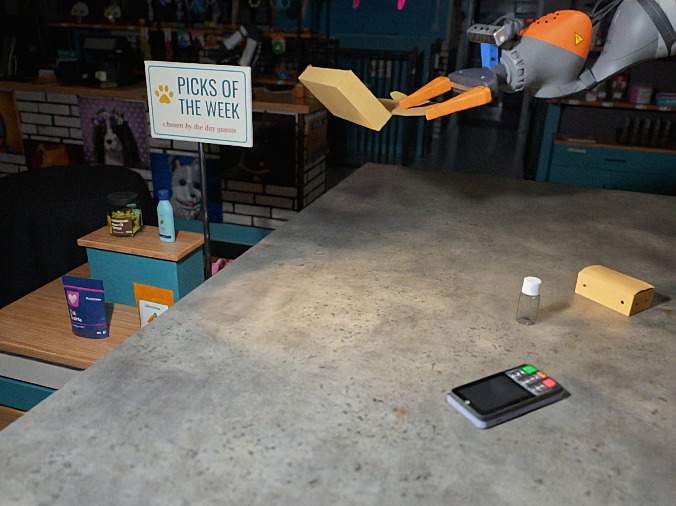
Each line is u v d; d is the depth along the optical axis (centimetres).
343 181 192.5
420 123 637.8
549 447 74.3
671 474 70.5
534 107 554.8
